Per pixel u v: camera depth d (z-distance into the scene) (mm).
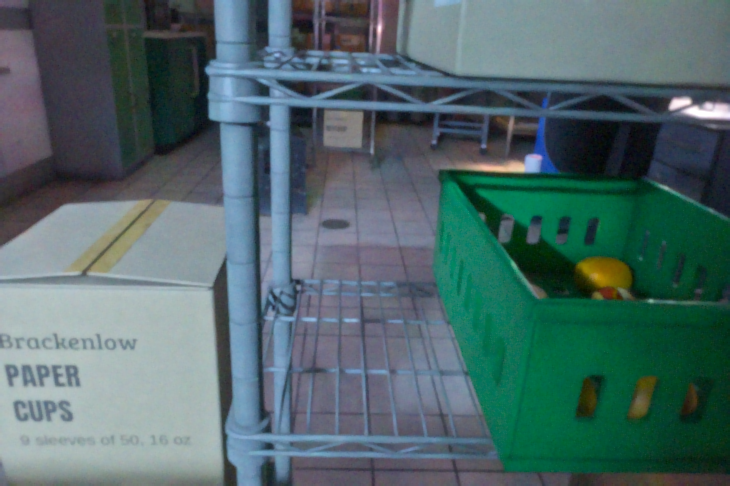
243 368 432
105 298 684
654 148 2541
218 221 892
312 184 3689
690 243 616
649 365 390
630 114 361
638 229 723
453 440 456
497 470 1349
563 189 723
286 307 705
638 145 1695
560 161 1684
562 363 387
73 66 3277
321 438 451
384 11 6223
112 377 727
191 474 796
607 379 393
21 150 3153
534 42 338
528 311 371
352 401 1570
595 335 379
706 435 415
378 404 1563
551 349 382
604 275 670
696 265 604
